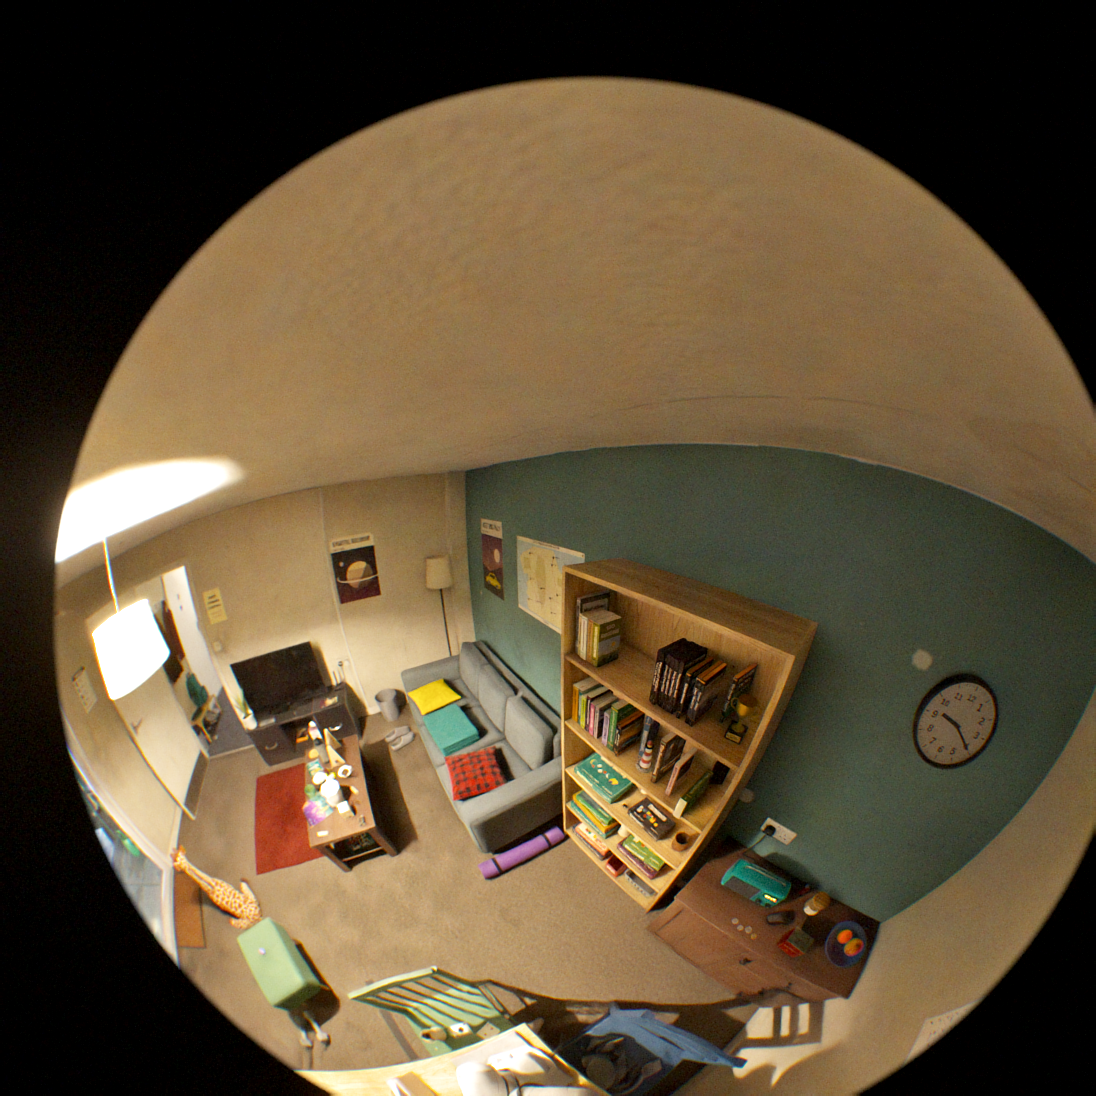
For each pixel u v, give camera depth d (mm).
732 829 1084
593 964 964
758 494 775
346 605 2224
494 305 190
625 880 1438
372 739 2334
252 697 1539
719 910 761
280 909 609
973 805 302
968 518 327
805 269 84
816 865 761
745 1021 485
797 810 835
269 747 1579
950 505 360
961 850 287
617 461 1149
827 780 742
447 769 1766
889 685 575
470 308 188
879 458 458
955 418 144
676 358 311
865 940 401
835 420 367
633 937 1128
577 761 1546
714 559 947
